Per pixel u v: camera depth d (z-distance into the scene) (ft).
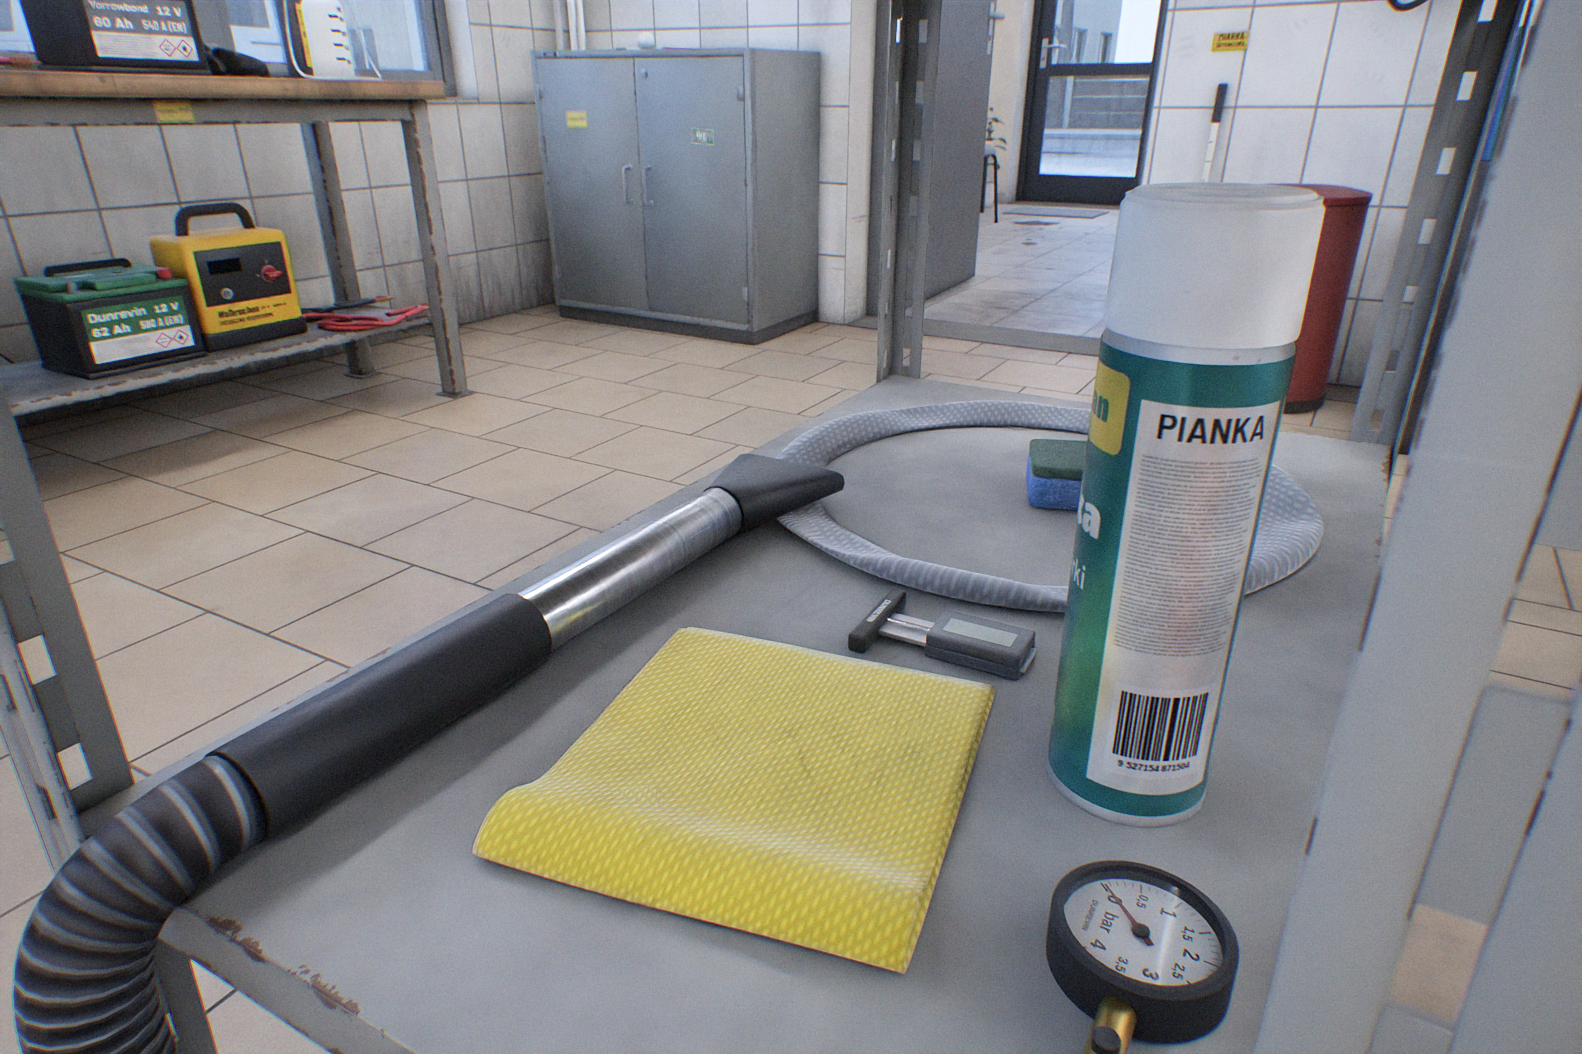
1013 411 2.864
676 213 10.744
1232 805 1.344
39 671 4.803
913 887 1.136
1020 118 23.838
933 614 1.825
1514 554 0.354
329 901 1.186
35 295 6.713
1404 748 0.395
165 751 4.225
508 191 11.997
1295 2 8.575
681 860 1.171
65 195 8.095
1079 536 1.250
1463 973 3.193
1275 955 1.116
